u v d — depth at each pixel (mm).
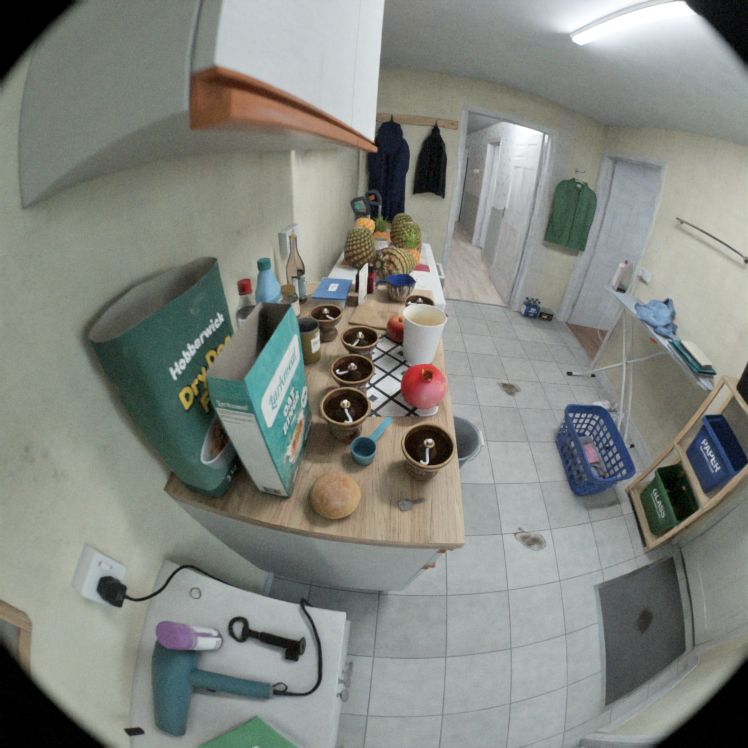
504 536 1218
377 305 1055
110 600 187
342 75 310
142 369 263
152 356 273
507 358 2387
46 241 162
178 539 466
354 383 608
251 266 786
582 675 529
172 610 317
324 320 797
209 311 388
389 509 480
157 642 216
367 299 1089
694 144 701
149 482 405
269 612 370
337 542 464
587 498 1342
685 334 1206
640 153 1319
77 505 222
